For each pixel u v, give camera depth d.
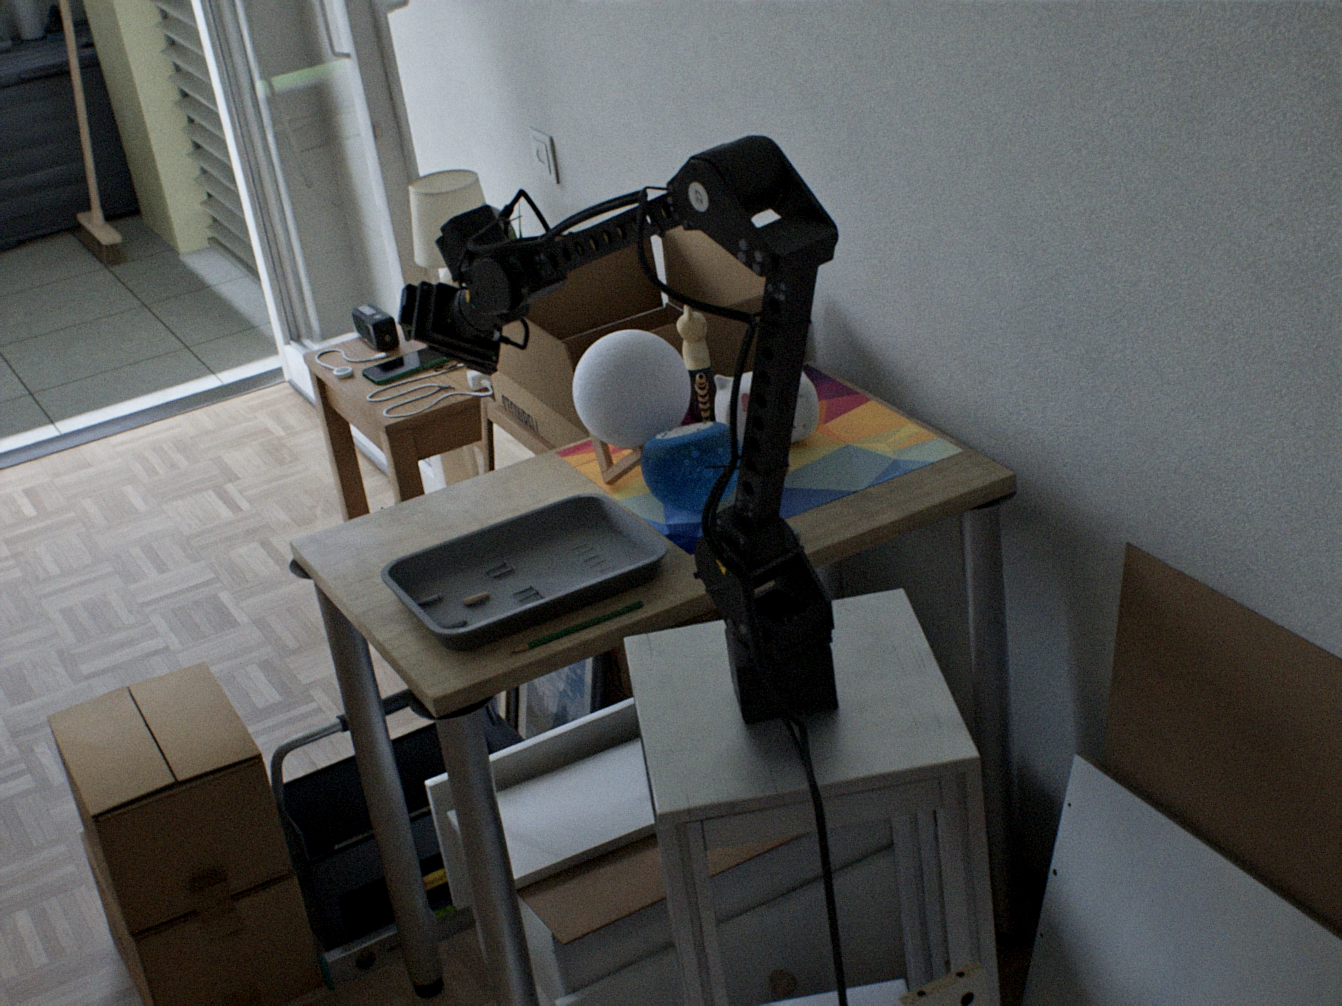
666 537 2.501
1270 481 2.179
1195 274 2.176
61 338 5.507
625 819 2.715
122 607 4.108
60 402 5.109
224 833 2.817
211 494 4.521
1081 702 2.660
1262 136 2.020
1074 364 2.424
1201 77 2.070
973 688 2.682
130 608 4.100
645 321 3.329
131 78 5.793
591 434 2.667
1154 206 2.199
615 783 2.797
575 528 2.549
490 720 3.161
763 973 2.704
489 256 2.165
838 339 2.918
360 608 2.448
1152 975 2.481
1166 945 2.457
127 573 4.237
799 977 2.736
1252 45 1.993
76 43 6.190
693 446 2.477
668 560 2.450
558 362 2.878
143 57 5.752
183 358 5.265
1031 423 2.547
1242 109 2.033
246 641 3.918
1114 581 2.500
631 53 3.214
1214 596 2.325
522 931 2.441
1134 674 2.474
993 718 2.681
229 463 4.654
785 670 2.045
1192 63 2.075
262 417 4.862
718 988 2.054
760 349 1.888
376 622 2.412
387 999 2.943
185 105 5.754
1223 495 2.257
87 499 4.583
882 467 2.587
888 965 2.805
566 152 3.574
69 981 3.082
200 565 4.225
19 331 5.596
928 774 1.968
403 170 3.814
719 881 2.652
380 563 2.543
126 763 2.821
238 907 2.874
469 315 2.251
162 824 2.770
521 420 3.177
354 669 2.675
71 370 5.291
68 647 3.992
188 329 5.445
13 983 3.098
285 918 2.918
